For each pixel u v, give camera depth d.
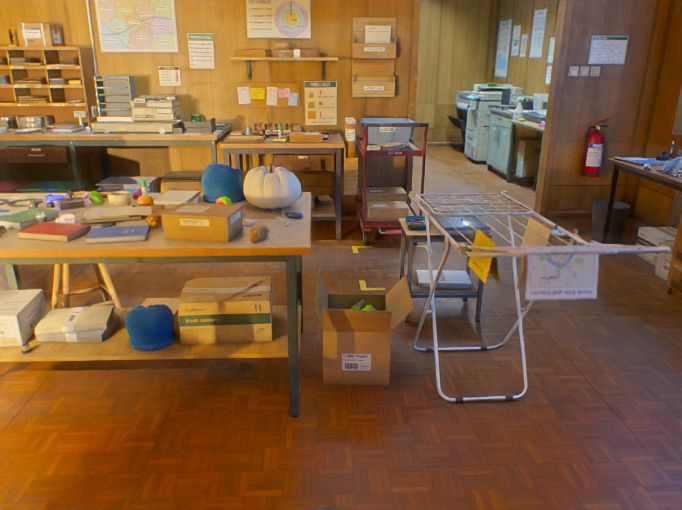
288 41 4.719
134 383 2.562
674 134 4.499
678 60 4.663
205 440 2.178
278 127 4.610
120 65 4.729
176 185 4.595
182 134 4.299
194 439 2.184
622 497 1.901
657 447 2.148
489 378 2.613
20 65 4.395
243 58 4.514
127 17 4.601
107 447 2.136
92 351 2.396
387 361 2.509
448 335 3.023
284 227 2.256
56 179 5.020
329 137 4.633
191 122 4.500
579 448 2.141
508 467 2.039
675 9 4.696
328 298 2.869
